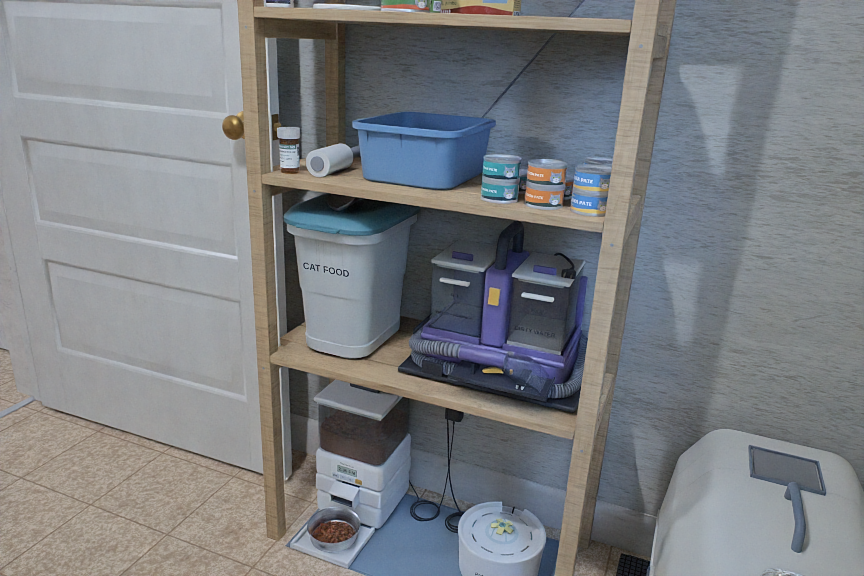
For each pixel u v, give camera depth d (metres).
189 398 1.819
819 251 1.262
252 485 1.780
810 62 1.173
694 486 1.260
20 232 1.859
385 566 1.528
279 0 1.185
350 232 1.265
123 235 1.727
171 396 1.843
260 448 1.778
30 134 1.726
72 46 1.587
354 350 1.393
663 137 1.305
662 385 1.464
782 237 1.279
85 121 1.643
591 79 1.323
